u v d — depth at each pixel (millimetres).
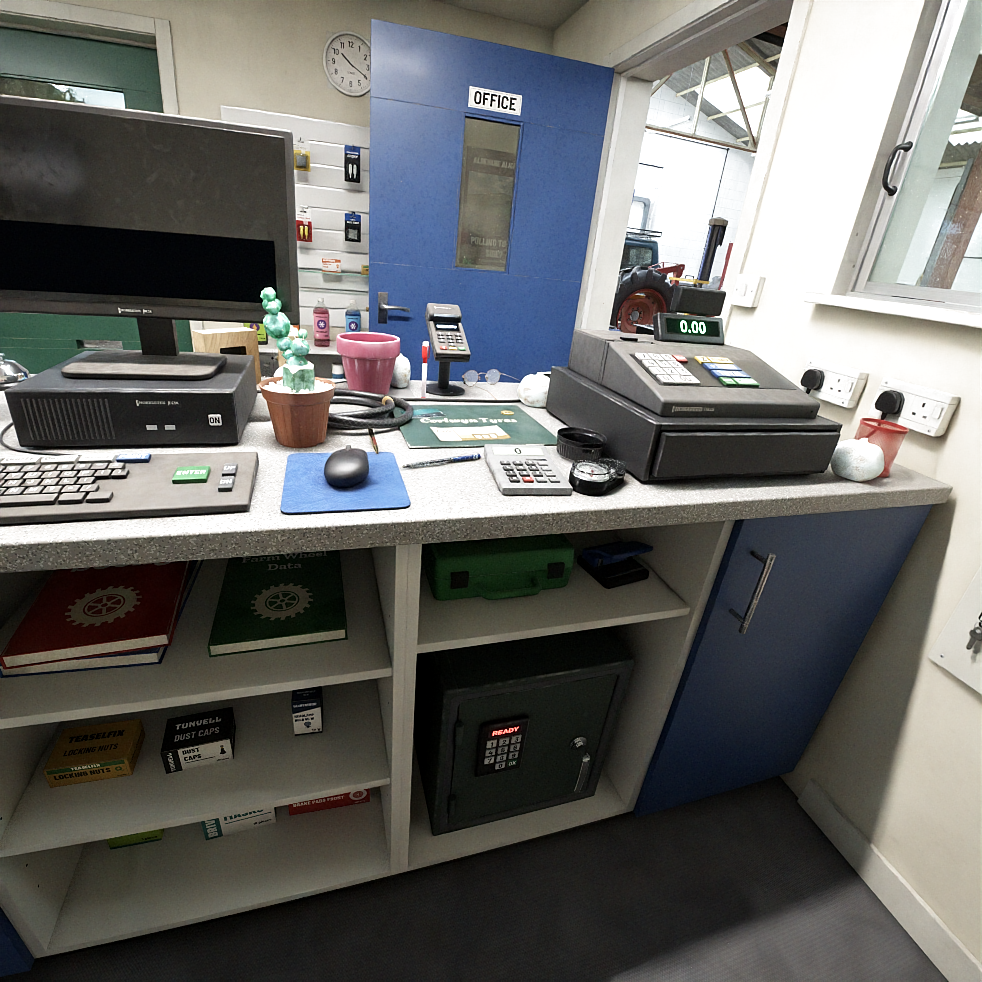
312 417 805
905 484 949
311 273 2701
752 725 1148
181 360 871
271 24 2229
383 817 1107
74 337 2643
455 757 986
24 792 805
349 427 921
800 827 1276
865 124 1111
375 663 796
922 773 1051
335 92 2408
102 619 755
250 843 1028
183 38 2162
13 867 764
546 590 952
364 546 637
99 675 718
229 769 885
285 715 1000
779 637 1023
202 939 953
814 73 1220
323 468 749
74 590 807
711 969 986
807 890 1137
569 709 1025
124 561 555
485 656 988
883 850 1131
